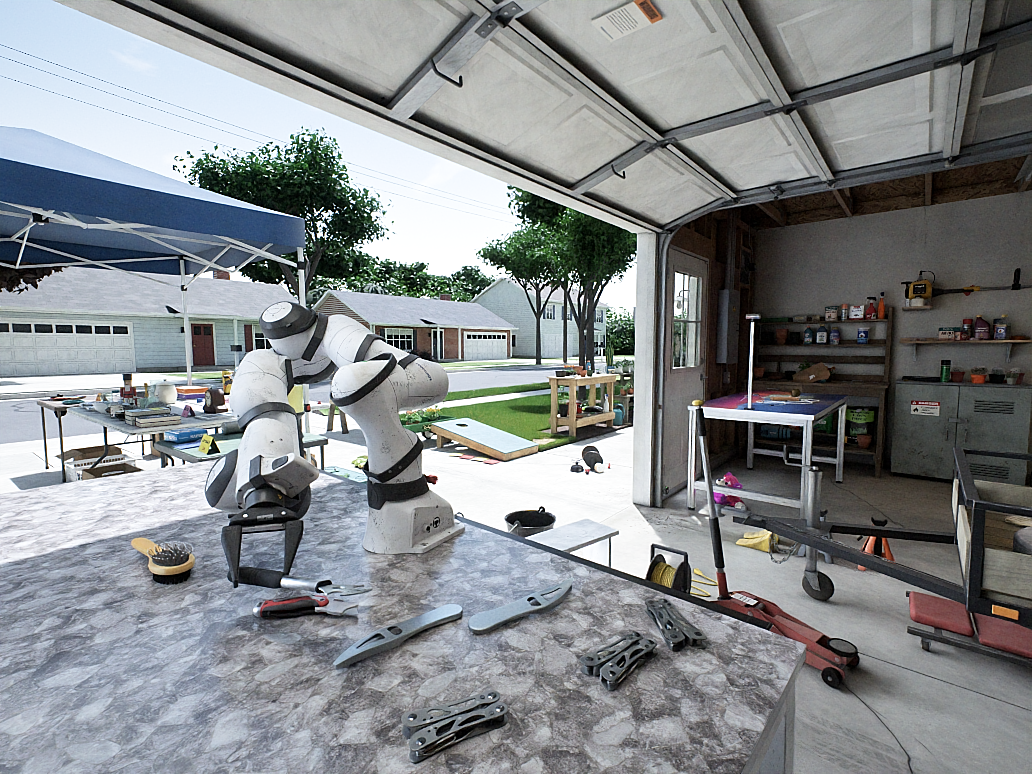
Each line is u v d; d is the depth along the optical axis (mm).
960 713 1769
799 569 2847
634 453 3974
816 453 5597
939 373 4907
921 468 4705
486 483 4579
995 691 1884
